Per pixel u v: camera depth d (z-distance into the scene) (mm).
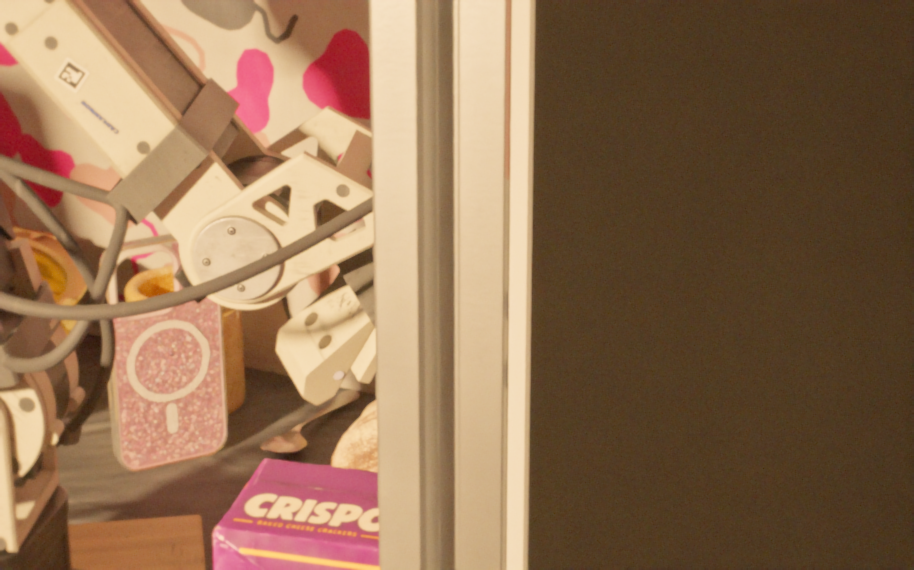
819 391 806
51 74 892
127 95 892
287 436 1293
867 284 853
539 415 529
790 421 772
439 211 523
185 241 921
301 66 1302
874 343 884
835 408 837
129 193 905
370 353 925
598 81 528
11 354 939
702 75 606
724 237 653
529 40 484
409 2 495
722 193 644
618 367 580
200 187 910
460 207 509
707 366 660
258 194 901
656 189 584
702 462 673
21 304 834
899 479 986
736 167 653
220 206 908
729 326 675
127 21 925
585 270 542
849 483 885
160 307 842
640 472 614
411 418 538
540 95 494
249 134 960
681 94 591
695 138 609
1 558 981
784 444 769
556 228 518
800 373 773
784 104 692
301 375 931
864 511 923
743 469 721
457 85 499
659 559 647
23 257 996
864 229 831
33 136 1425
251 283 915
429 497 549
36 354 969
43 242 1384
